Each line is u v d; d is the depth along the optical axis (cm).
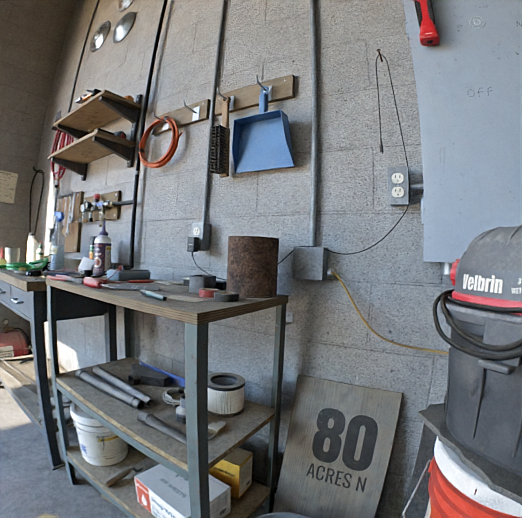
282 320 92.1
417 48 65.4
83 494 94.1
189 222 124.8
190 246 112.9
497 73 55.4
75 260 169.6
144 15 155.8
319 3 96.5
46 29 210.4
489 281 33.9
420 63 65.3
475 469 30.5
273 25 106.8
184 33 134.0
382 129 86.1
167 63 138.8
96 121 155.9
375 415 81.6
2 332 193.1
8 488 83.3
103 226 137.7
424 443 72.8
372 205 87.7
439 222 64.1
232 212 113.8
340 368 91.1
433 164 64.7
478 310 33.8
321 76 96.3
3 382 144.1
